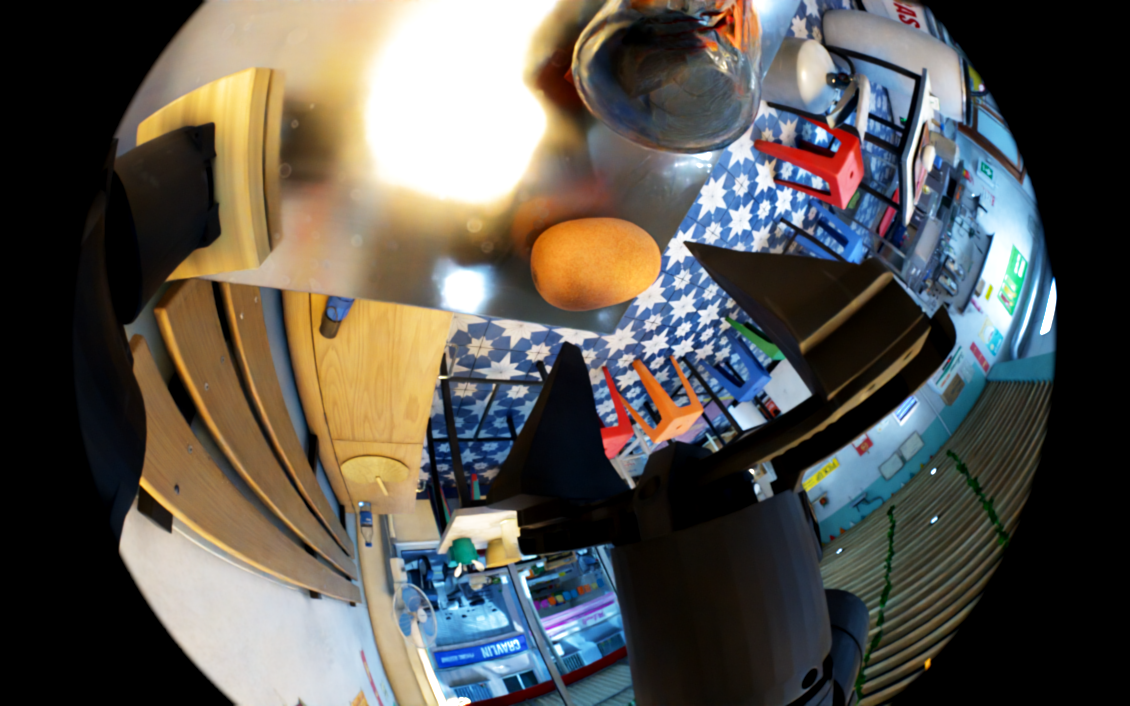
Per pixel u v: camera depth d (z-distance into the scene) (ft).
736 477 0.257
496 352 4.580
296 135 0.240
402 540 5.509
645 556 0.178
